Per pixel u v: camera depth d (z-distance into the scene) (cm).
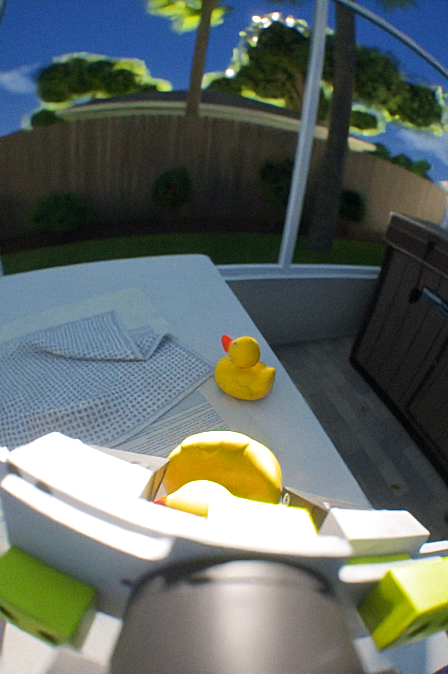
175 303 55.6
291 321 167.7
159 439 30.2
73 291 56.3
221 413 34.5
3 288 55.4
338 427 123.2
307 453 30.6
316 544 5.2
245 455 16.1
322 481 27.5
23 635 8.1
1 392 30.3
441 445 98.1
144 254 278.5
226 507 6.3
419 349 111.6
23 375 33.9
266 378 34.4
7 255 269.7
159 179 331.1
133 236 329.7
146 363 40.1
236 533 5.3
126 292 57.6
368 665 9.4
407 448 112.6
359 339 152.9
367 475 101.3
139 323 48.6
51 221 278.0
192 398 36.1
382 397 138.0
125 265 69.9
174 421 32.6
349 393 142.7
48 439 8.0
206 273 69.3
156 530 5.8
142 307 53.2
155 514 6.4
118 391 34.5
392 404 130.8
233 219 451.3
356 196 418.6
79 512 5.8
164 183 324.6
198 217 443.0
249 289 144.3
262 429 33.1
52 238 322.6
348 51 186.2
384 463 106.1
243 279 138.4
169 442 30.1
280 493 14.7
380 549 7.1
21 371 34.4
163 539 5.8
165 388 36.6
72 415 28.4
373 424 125.3
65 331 43.9
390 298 126.2
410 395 118.0
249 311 152.8
